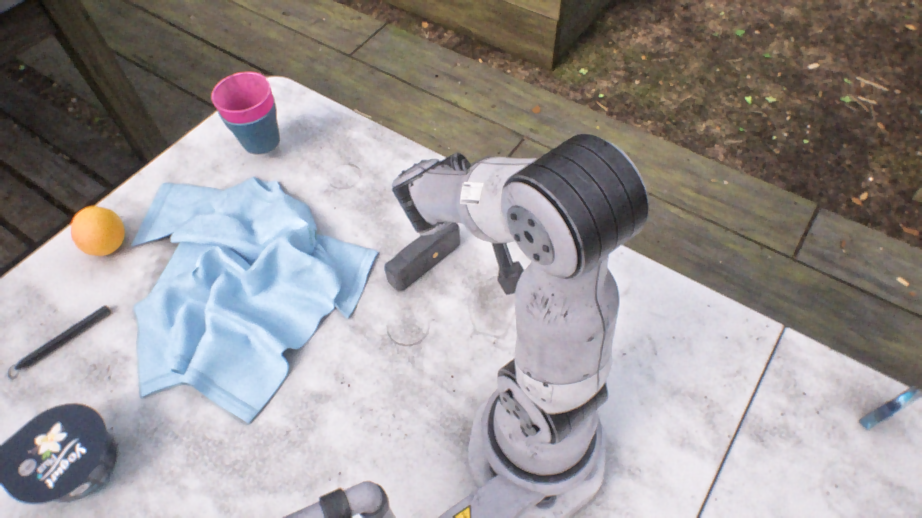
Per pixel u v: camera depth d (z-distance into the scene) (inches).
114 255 34.35
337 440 27.99
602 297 14.63
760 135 76.89
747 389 28.61
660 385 28.87
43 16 50.52
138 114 61.28
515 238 13.21
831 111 78.61
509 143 77.93
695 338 30.16
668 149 76.23
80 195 62.10
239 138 35.76
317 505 15.60
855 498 25.83
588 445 22.60
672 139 77.45
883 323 61.95
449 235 32.09
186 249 34.23
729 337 30.12
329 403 29.00
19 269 34.06
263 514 26.33
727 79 82.81
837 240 67.78
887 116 77.69
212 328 30.19
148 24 94.80
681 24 89.94
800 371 29.01
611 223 12.07
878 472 26.37
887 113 78.02
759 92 81.10
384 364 30.01
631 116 79.88
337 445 27.86
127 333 31.54
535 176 12.08
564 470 22.59
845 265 65.94
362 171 37.19
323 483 26.95
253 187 35.93
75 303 32.68
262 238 33.45
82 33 53.20
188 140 39.24
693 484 26.35
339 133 39.09
